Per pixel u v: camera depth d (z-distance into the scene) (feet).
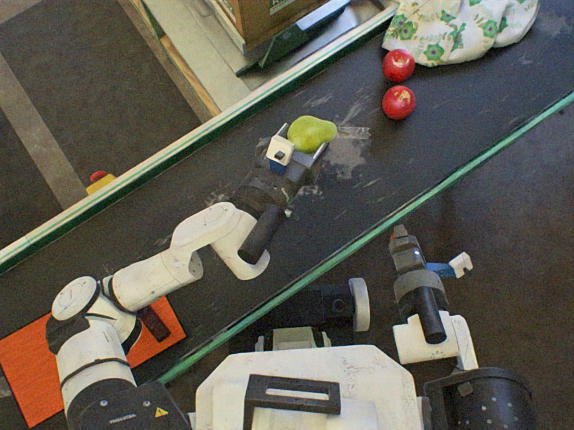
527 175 6.548
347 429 1.364
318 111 3.923
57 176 6.527
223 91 4.890
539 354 6.089
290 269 3.671
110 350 2.175
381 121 3.908
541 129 6.678
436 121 3.909
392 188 3.798
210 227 2.265
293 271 3.668
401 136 3.883
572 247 6.357
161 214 3.752
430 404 1.898
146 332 3.565
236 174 3.817
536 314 6.186
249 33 4.243
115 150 6.581
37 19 6.964
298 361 1.862
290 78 3.855
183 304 3.617
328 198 3.781
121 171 6.521
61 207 6.441
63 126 6.647
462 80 3.980
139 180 3.785
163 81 6.783
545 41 4.050
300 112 3.921
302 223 3.741
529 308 6.201
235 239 2.317
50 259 3.681
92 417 1.709
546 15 4.097
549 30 4.070
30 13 6.982
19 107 6.719
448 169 3.830
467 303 6.210
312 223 3.741
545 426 5.924
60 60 6.840
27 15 6.976
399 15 3.933
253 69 4.924
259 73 4.915
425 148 3.864
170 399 1.861
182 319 3.596
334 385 1.450
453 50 3.947
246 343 5.566
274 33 4.408
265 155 2.656
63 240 3.710
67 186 6.500
